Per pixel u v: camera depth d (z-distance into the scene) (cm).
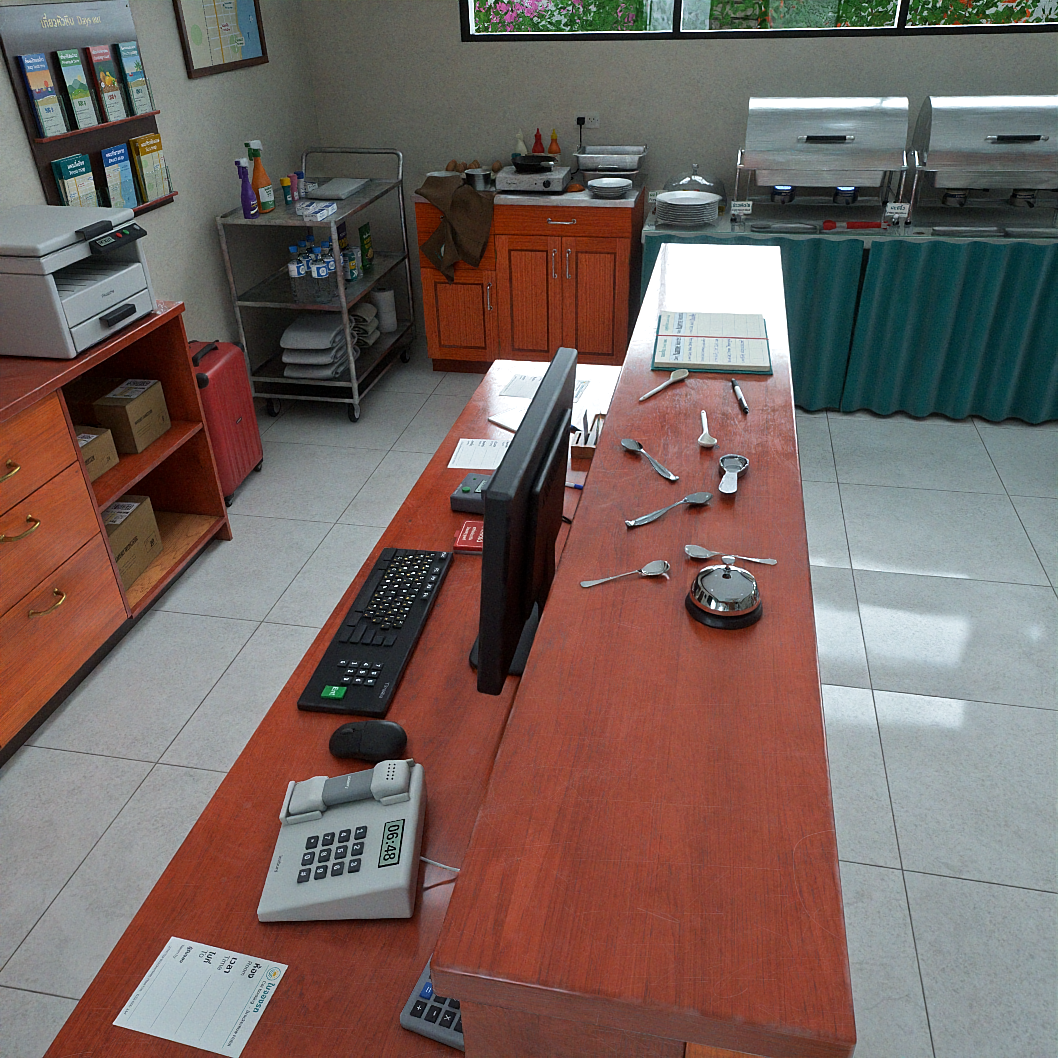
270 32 406.2
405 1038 96.4
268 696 255.9
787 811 78.7
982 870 203.0
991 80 394.9
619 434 142.2
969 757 231.4
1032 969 183.4
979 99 366.3
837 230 375.3
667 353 167.3
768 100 380.9
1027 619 278.7
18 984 185.2
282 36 416.9
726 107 419.4
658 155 435.3
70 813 222.1
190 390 296.8
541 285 420.4
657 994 65.0
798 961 67.0
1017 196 382.9
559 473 142.0
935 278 369.5
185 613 290.1
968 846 208.5
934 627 276.2
